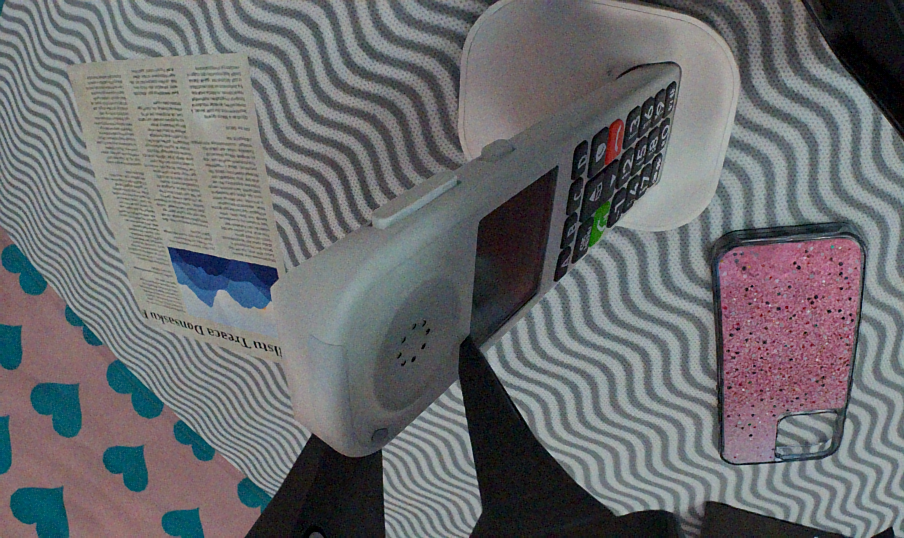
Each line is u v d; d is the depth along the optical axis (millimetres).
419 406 141
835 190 228
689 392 316
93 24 297
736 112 226
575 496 87
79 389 454
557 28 206
